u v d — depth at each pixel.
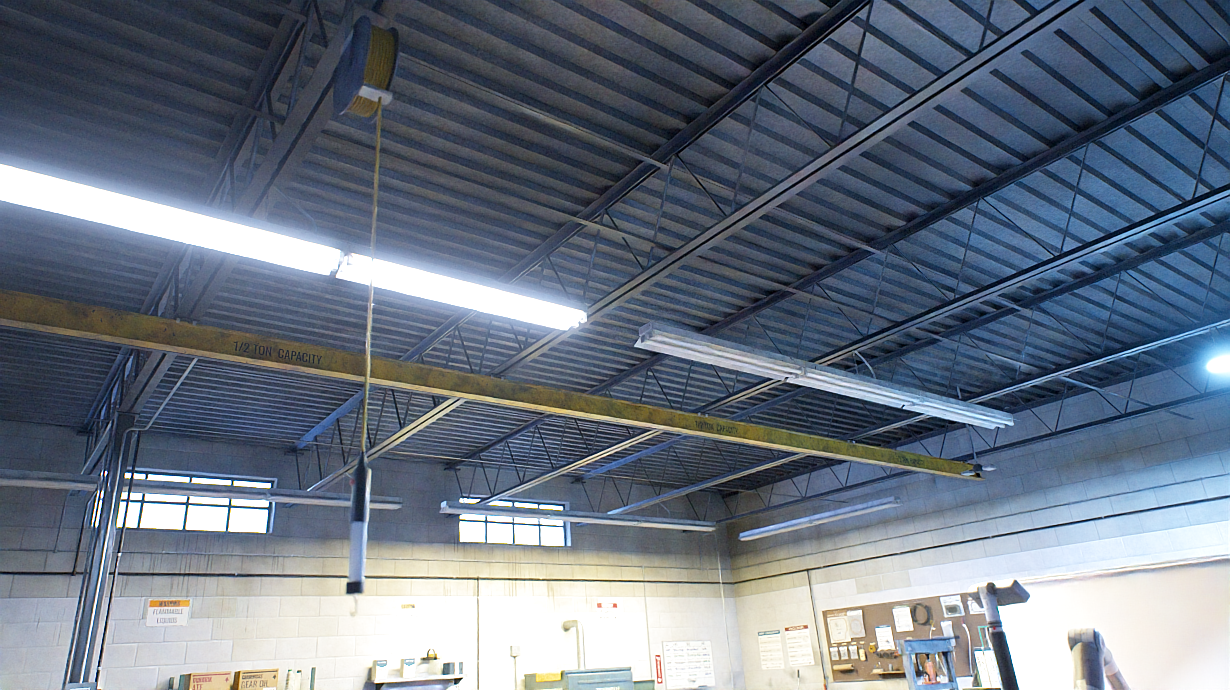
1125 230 4.265
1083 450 8.701
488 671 9.527
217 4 3.307
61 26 3.370
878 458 7.954
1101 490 8.497
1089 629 2.908
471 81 3.797
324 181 4.513
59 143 4.078
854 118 4.296
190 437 8.407
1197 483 7.857
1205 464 7.834
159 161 4.208
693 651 11.407
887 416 9.364
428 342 6.516
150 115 3.924
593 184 4.702
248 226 3.171
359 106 2.453
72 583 7.474
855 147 3.371
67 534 7.575
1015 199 5.176
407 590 9.274
